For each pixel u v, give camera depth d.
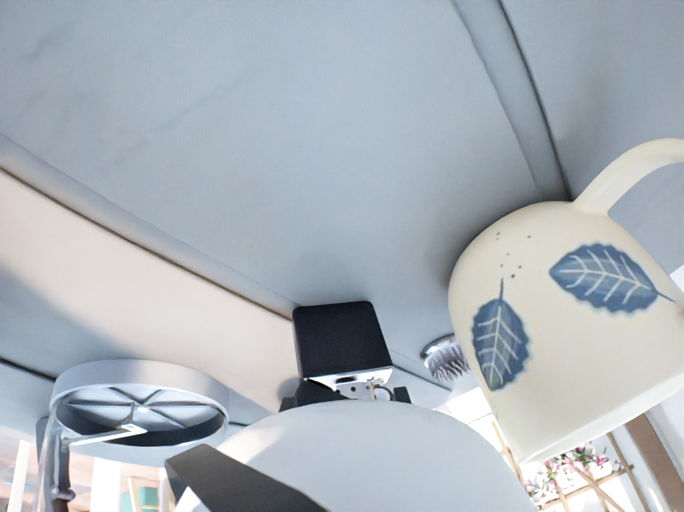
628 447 1.130
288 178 0.107
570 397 0.090
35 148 0.080
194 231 0.113
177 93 0.081
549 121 0.112
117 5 0.063
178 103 0.083
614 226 0.116
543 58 0.094
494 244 0.128
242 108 0.088
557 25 0.087
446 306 0.182
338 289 0.151
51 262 0.107
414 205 0.126
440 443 0.059
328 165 0.106
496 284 0.120
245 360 0.177
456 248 0.149
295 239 0.125
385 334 0.188
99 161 0.088
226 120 0.089
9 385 0.153
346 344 0.143
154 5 0.066
